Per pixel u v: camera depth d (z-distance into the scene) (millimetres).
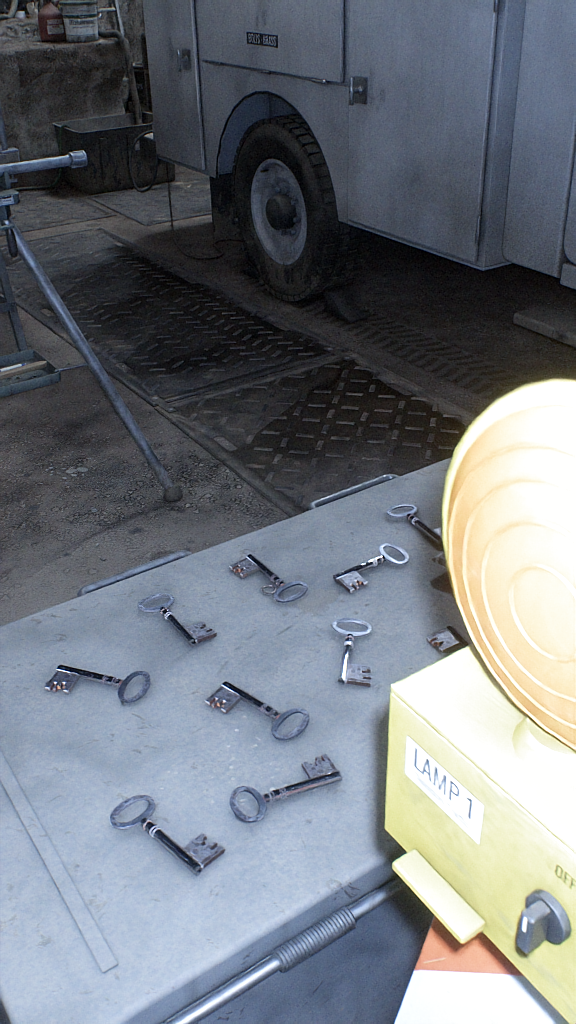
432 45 3080
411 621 1295
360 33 3349
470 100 3018
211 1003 880
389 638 1265
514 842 464
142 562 2615
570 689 416
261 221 4429
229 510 2841
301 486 2943
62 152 6464
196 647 1258
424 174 3302
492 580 438
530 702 453
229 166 4629
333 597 1341
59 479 3024
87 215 5839
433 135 3205
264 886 941
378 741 1105
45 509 2867
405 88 3247
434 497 1575
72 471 3068
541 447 395
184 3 4256
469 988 637
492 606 444
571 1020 472
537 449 398
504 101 2970
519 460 408
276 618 1307
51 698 1180
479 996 630
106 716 1150
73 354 3925
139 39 9244
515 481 410
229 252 5124
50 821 1016
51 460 3135
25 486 2989
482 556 441
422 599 1336
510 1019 609
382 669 1212
